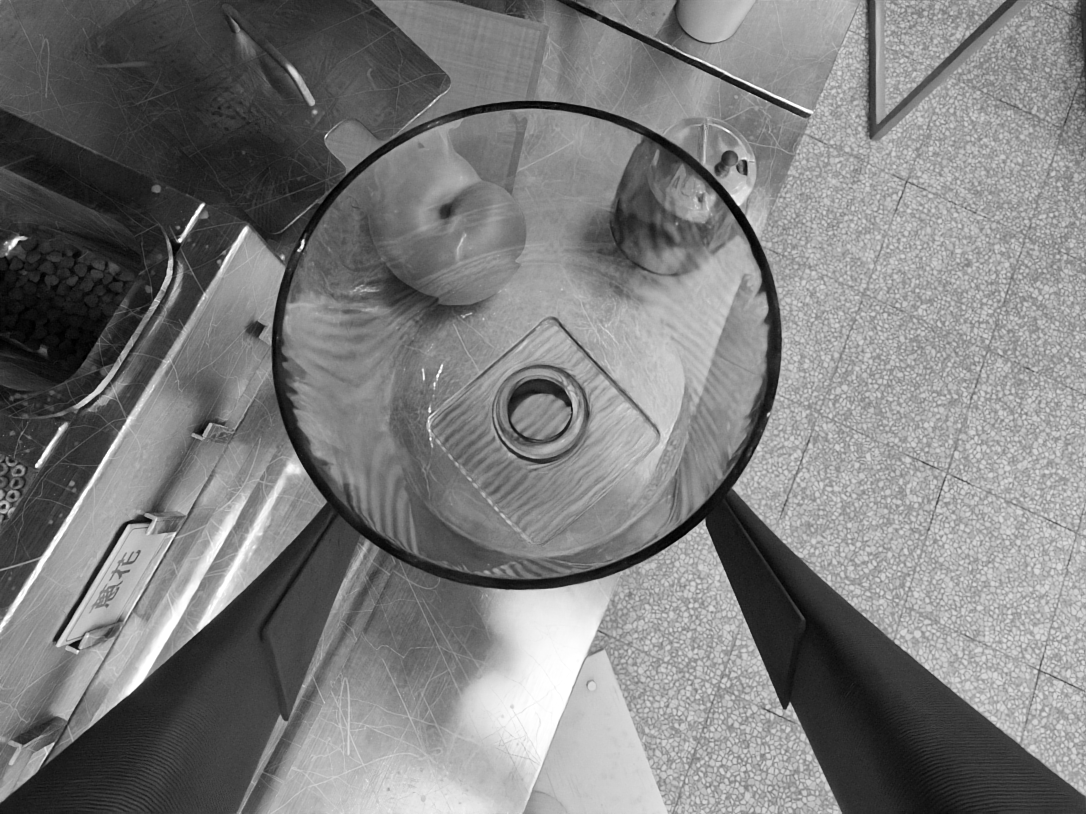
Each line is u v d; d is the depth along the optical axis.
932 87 1.224
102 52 0.379
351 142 0.389
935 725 0.069
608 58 0.418
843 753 0.078
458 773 0.338
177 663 0.079
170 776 0.067
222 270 0.275
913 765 0.066
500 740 0.343
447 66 0.404
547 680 0.350
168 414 0.284
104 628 0.304
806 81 0.428
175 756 0.068
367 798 0.333
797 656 0.091
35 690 0.284
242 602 0.091
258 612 0.090
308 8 0.395
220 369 0.309
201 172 0.380
